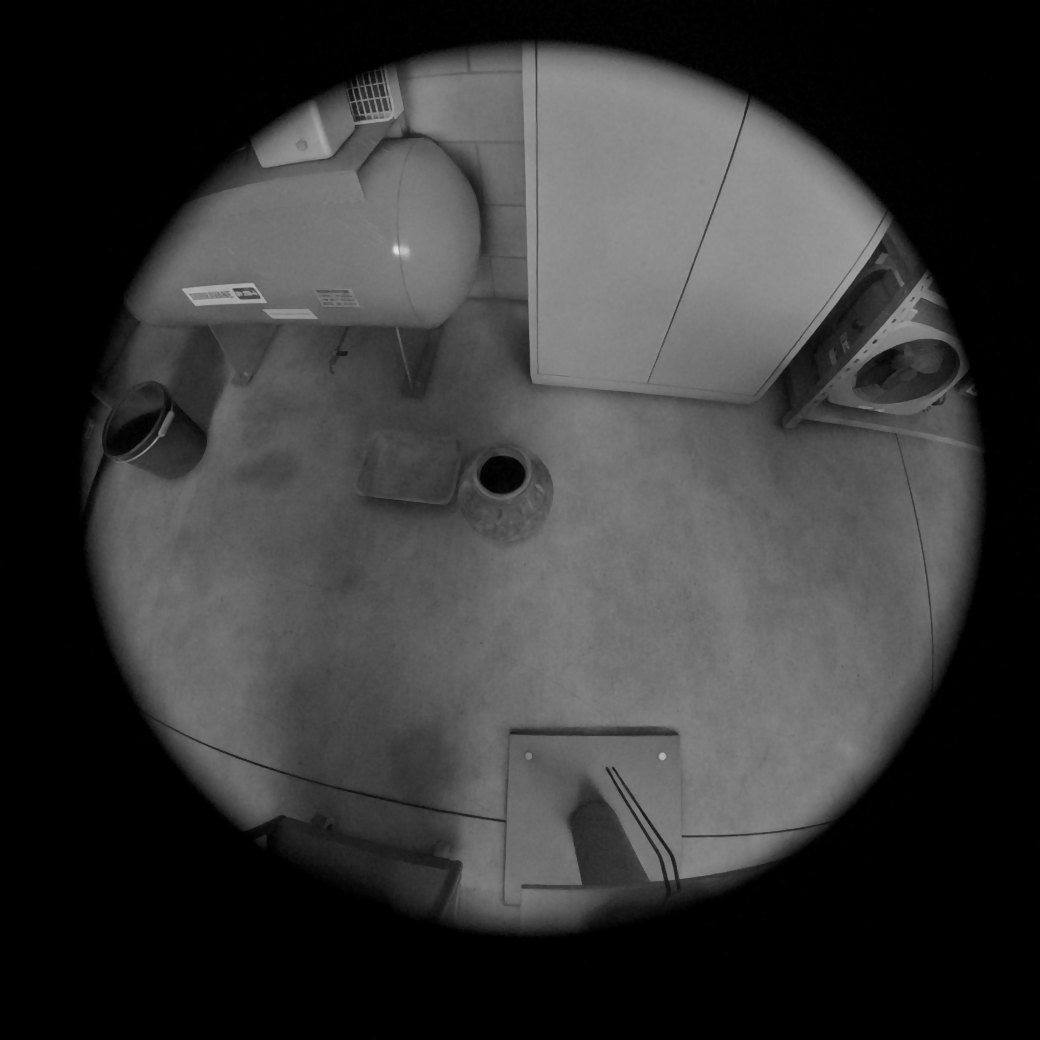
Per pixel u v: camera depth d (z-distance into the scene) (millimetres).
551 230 857
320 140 711
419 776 937
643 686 1019
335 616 1098
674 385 1309
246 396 1411
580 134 658
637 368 1256
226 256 866
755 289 919
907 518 1185
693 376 1255
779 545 1162
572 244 884
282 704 1002
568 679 1030
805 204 698
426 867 711
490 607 1105
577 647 1061
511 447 940
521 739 963
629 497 1230
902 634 1040
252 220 821
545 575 1139
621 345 1171
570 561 1154
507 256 1385
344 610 1105
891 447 1292
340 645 1067
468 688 1023
